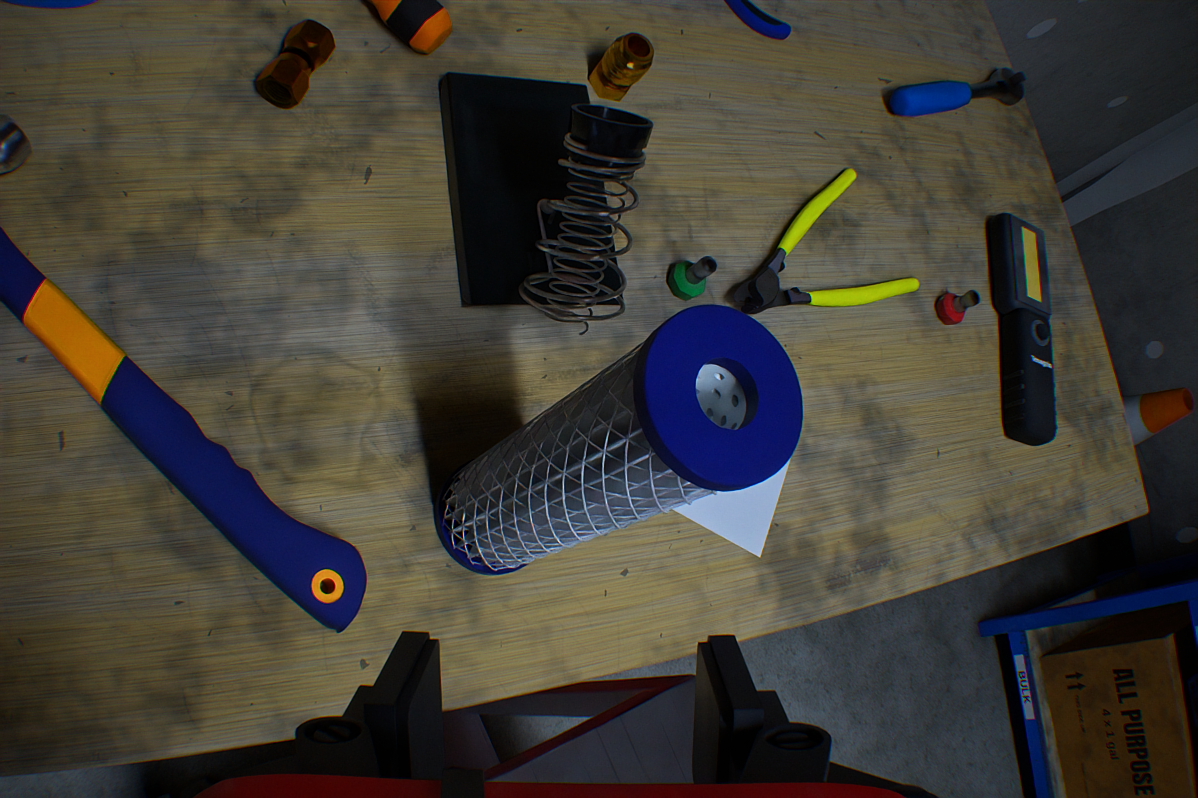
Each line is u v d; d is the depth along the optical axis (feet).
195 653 1.559
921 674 5.825
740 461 1.130
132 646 1.517
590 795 0.389
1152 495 6.396
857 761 5.461
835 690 5.534
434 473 1.831
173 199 1.761
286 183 1.867
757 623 2.022
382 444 1.805
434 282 1.940
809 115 2.513
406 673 0.561
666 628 1.935
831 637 5.623
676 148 2.289
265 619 1.627
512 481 1.501
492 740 4.655
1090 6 4.170
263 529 1.588
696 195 2.273
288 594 1.608
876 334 2.387
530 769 2.210
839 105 2.576
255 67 1.905
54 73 1.718
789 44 2.566
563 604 1.862
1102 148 6.084
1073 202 6.840
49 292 1.544
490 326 1.963
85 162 1.704
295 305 1.809
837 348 2.320
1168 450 6.256
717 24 2.473
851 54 2.666
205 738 1.524
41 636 1.454
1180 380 6.132
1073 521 2.526
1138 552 6.519
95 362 1.550
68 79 1.728
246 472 1.610
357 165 1.941
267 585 1.646
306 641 1.646
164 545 1.589
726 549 2.041
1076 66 4.801
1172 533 6.243
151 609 1.549
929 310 2.494
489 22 2.176
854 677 5.613
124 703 1.483
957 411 2.436
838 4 2.714
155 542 1.584
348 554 1.638
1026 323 2.513
